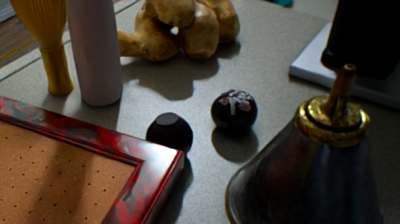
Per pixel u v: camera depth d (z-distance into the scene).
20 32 2.408
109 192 0.285
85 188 0.291
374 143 0.319
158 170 0.288
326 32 0.416
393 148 0.314
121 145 0.311
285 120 0.350
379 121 0.335
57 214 0.277
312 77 0.376
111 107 0.392
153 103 0.388
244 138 0.341
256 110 0.329
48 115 0.348
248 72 0.404
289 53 0.417
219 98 0.336
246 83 0.392
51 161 0.314
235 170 0.318
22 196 0.293
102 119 0.381
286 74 0.394
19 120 0.349
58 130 0.332
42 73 0.448
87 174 0.300
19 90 0.431
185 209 0.298
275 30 0.451
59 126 0.336
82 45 0.350
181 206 0.300
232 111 0.324
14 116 0.353
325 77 0.368
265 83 0.388
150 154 0.300
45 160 0.316
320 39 0.409
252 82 0.392
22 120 0.348
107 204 0.278
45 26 0.354
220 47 0.441
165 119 0.317
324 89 0.372
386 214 0.275
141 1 0.541
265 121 0.352
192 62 0.428
